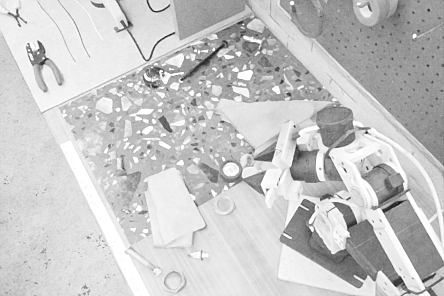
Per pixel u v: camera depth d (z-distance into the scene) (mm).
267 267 994
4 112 2372
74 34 1397
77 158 1160
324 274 965
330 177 754
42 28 1417
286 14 1185
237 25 1387
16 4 1464
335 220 835
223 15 1381
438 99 846
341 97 1204
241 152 1149
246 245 1022
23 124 2325
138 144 1175
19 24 1419
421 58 832
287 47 1336
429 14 764
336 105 1213
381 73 959
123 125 1209
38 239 1993
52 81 1301
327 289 960
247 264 999
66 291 1869
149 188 1079
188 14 1294
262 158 873
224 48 1339
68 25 1419
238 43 1347
